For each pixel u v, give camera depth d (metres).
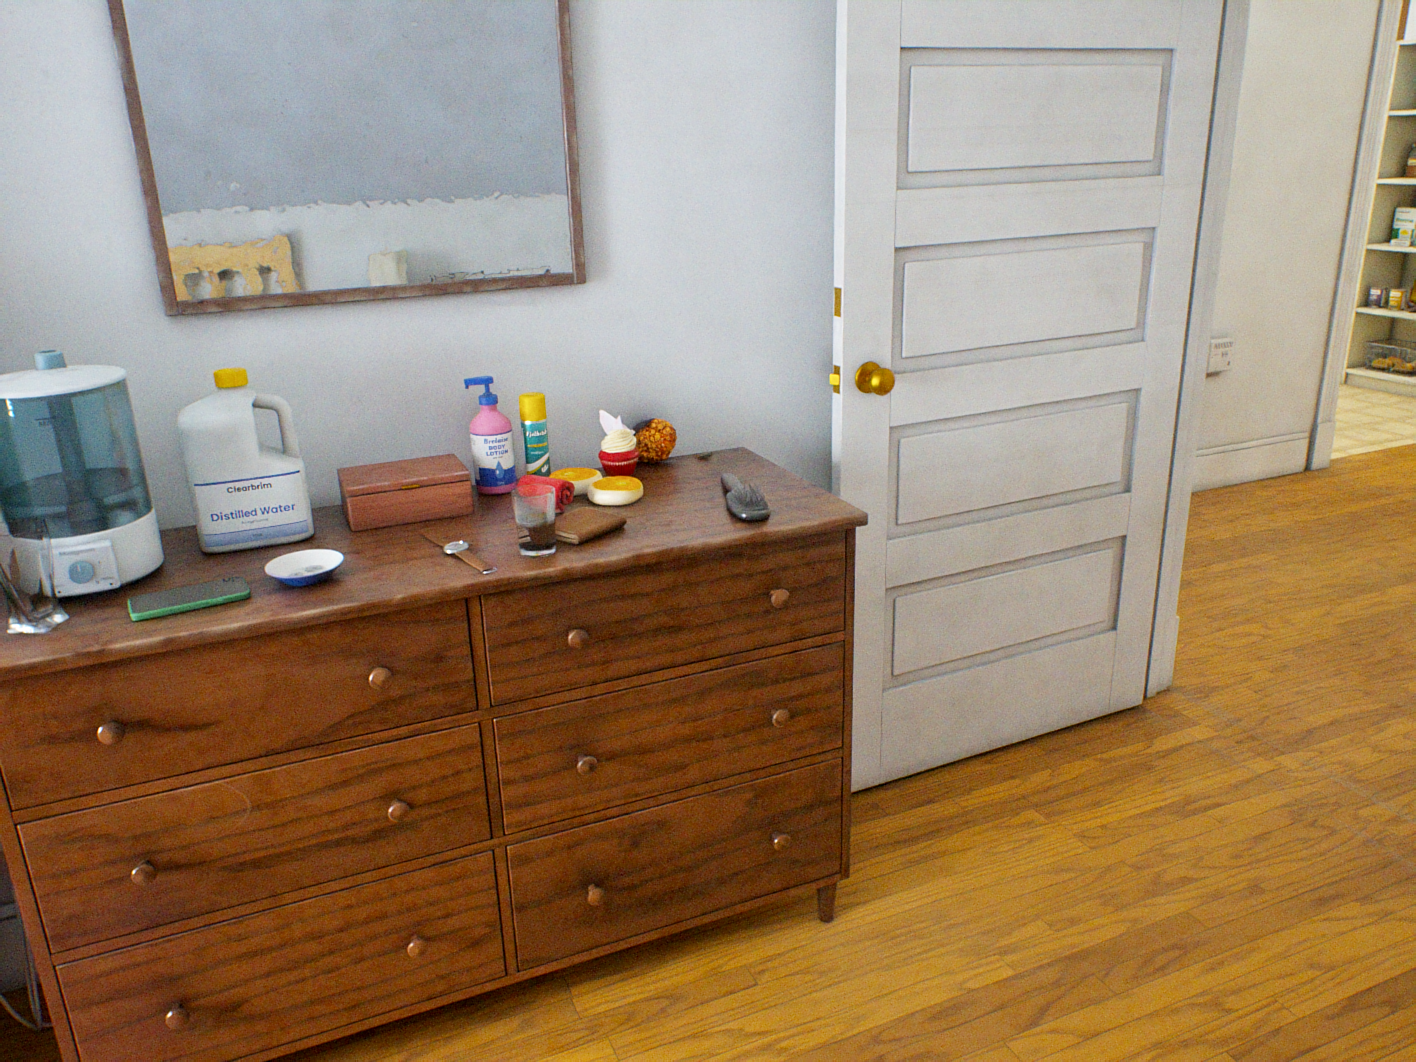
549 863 1.808
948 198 2.172
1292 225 4.325
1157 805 2.457
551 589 1.665
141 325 1.793
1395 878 2.201
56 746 1.448
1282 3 3.989
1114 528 2.638
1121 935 2.068
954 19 2.064
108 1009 1.582
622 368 2.143
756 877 1.993
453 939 1.777
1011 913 2.134
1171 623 2.887
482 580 1.600
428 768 1.671
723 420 2.263
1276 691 2.931
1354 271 4.511
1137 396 2.560
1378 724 2.758
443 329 1.986
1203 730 2.754
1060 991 1.939
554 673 1.709
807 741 1.947
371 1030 1.896
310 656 1.548
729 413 2.264
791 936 2.089
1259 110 4.091
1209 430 4.474
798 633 1.871
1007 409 2.405
